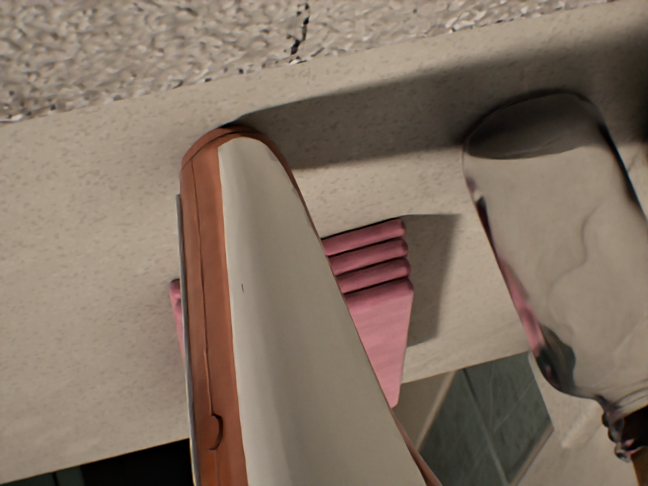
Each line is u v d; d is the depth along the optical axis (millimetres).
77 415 502
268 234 347
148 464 1743
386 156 408
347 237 439
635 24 386
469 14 348
